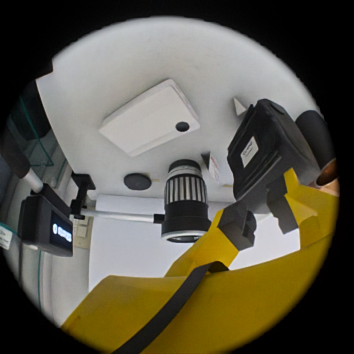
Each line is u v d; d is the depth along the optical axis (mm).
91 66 122
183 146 246
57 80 125
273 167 98
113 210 380
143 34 94
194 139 231
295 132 89
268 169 99
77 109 175
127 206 387
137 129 190
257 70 116
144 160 278
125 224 369
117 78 143
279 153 88
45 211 159
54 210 185
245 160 138
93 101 168
